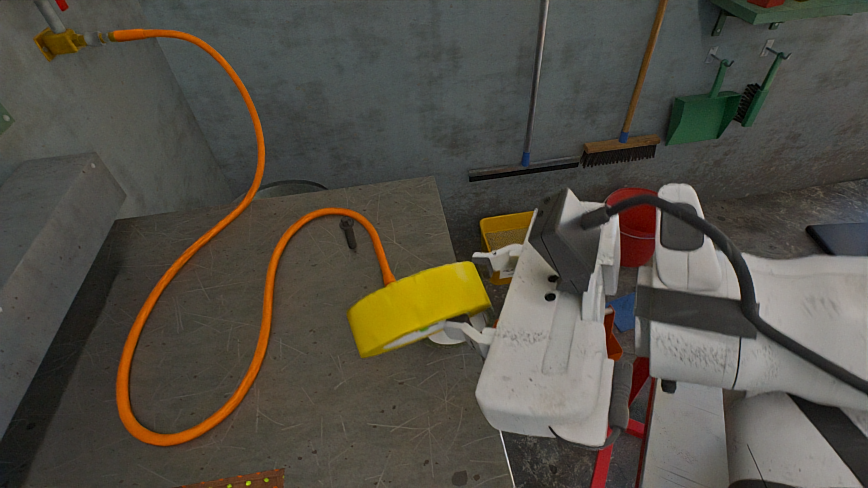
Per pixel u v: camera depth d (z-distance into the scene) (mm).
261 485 526
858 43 1641
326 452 551
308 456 548
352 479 527
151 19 1214
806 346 228
